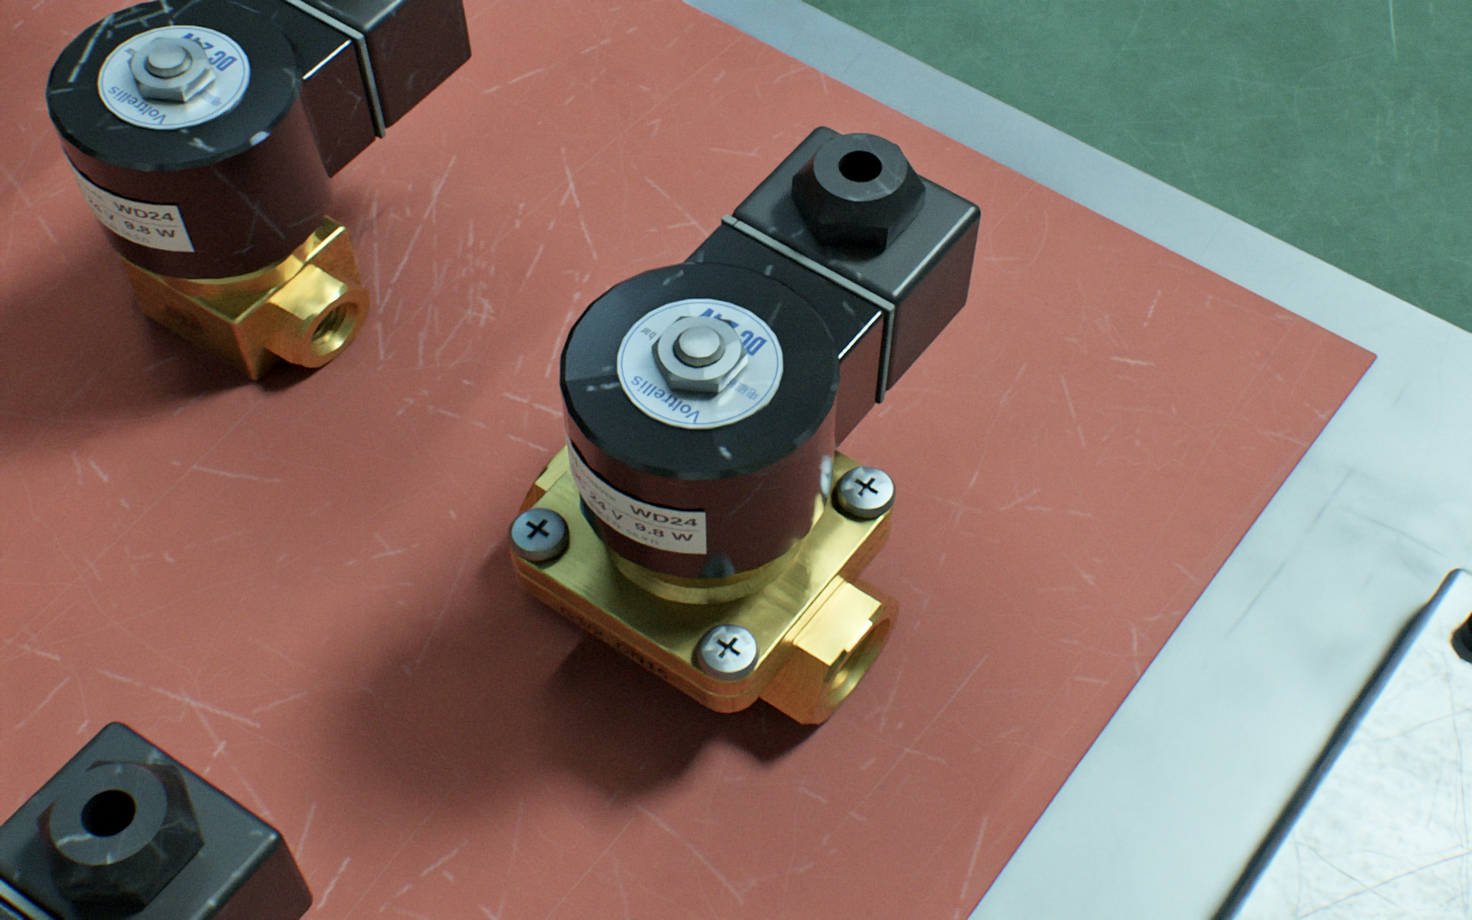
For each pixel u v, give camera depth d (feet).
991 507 1.487
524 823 1.354
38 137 1.660
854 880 1.337
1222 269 1.615
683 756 1.381
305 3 1.413
